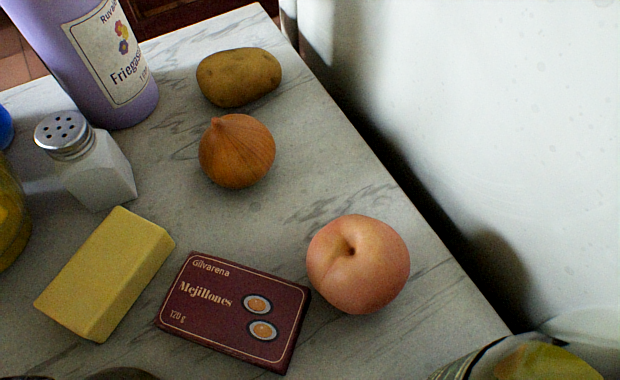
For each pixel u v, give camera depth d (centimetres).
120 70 38.9
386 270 28.7
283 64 49.3
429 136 37.1
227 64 42.4
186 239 38.1
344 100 50.7
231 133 36.3
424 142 38.3
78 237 38.3
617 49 19.4
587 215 25.2
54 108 46.3
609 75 20.3
